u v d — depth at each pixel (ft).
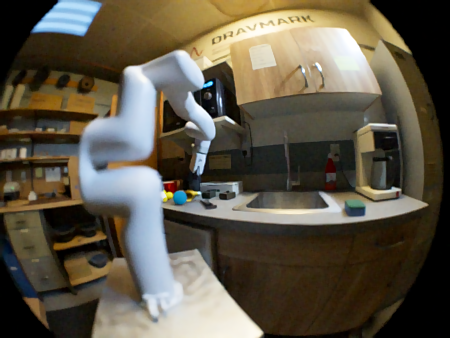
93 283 2.426
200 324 0.539
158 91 5.136
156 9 2.227
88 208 0.622
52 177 2.835
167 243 2.068
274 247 1.333
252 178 3.285
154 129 4.885
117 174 0.688
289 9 2.022
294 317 1.068
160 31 3.387
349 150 2.076
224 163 3.681
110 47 3.285
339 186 2.221
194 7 2.461
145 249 0.675
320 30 1.246
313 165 2.559
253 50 2.097
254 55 2.104
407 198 0.525
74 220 3.565
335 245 0.967
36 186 2.138
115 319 0.410
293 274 1.191
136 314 0.533
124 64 4.740
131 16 2.166
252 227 1.336
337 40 1.118
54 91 2.436
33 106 1.437
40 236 1.273
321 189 2.378
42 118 2.237
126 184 0.660
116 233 3.440
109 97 4.978
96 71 4.355
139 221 0.662
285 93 1.921
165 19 2.821
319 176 2.473
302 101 2.029
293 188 2.790
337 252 0.942
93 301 1.695
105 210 0.646
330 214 1.108
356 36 1.096
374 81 0.922
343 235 0.929
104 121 0.654
